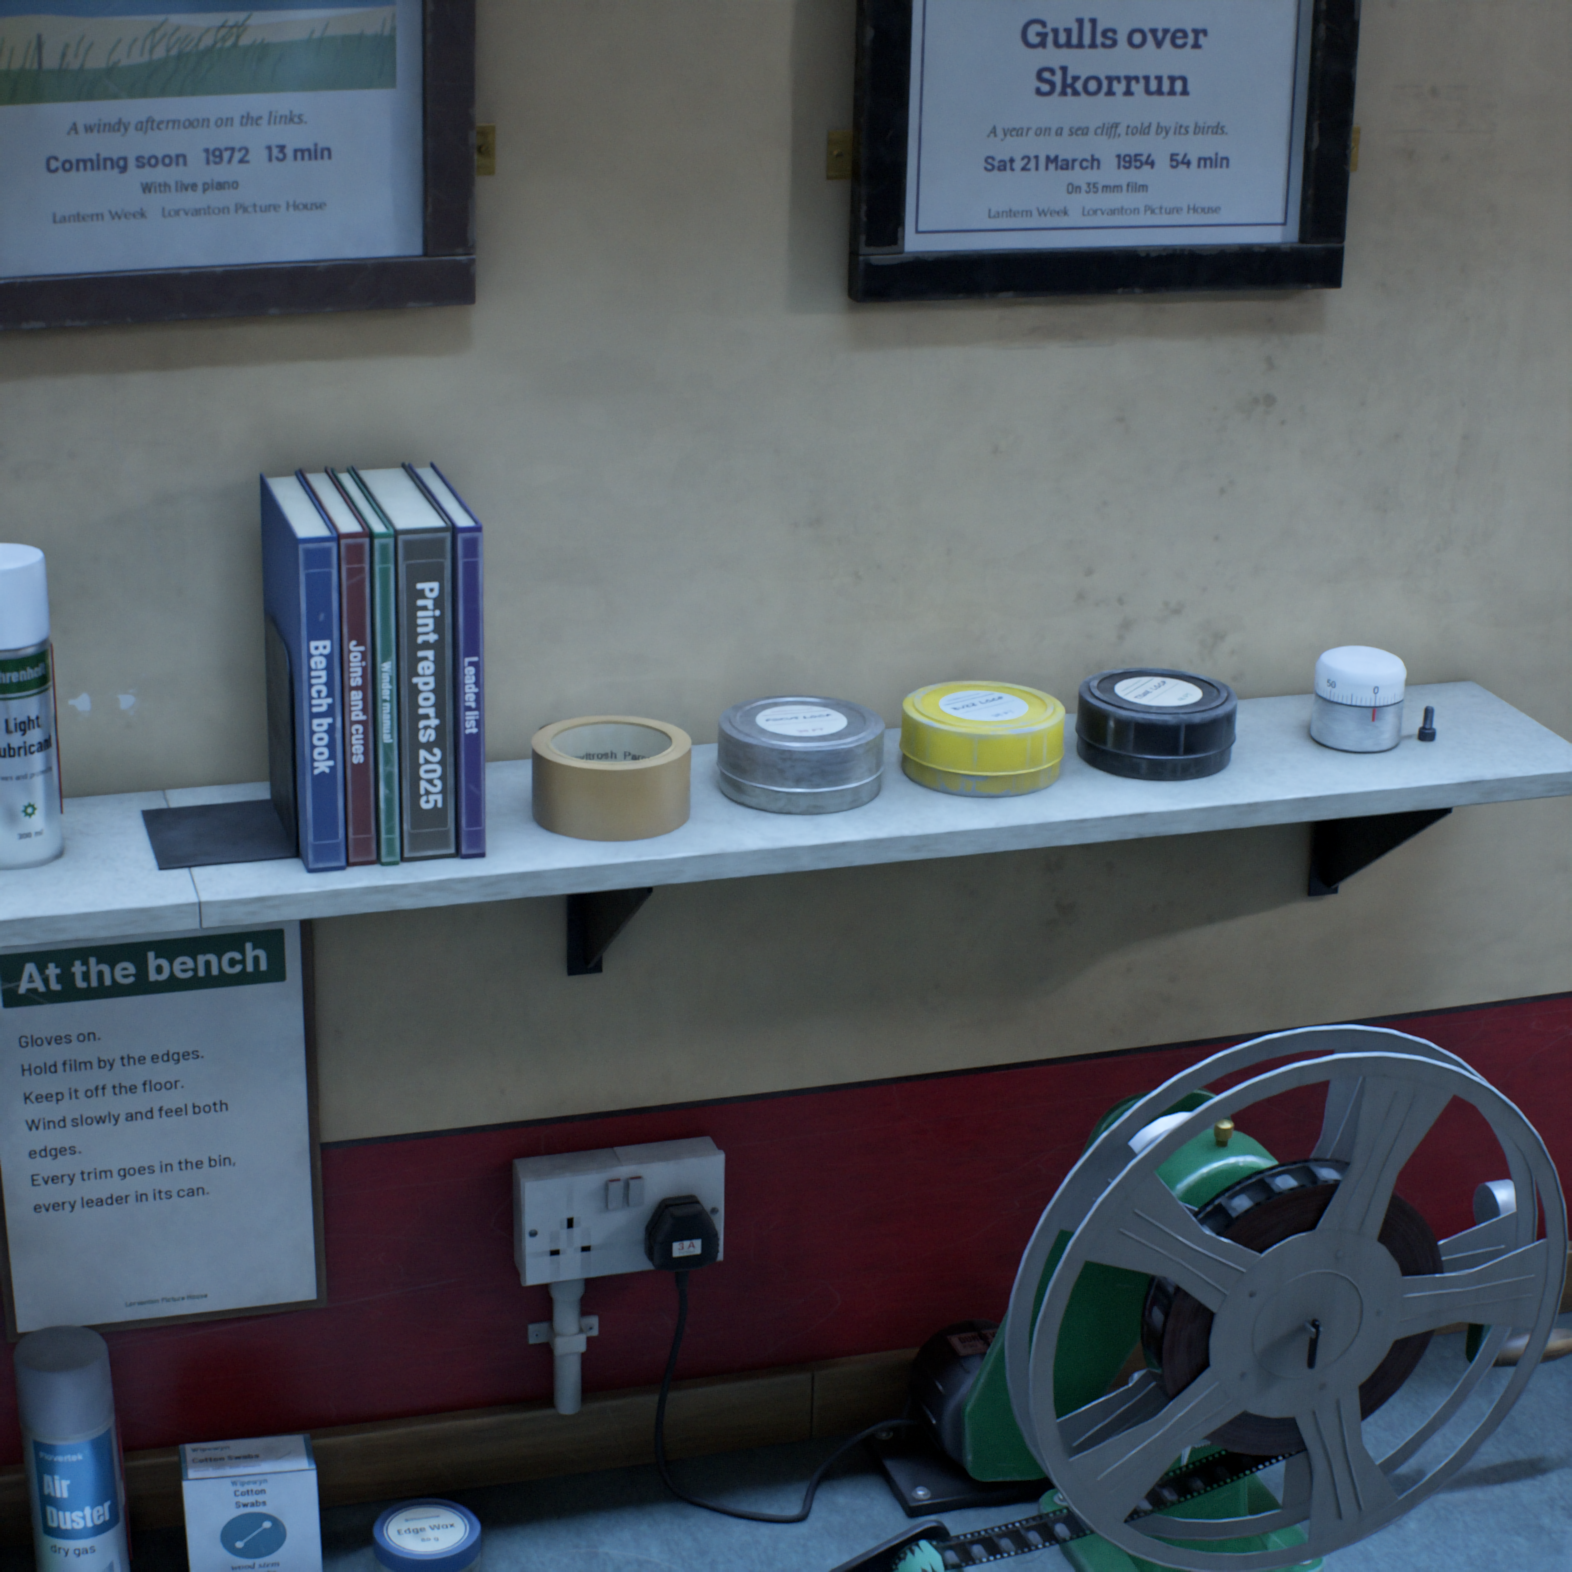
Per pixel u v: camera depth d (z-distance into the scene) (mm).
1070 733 2065
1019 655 2082
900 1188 2205
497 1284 2131
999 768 1936
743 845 1858
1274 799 1957
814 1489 2165
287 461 1879
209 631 1902
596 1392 2184
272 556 1831
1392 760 2029
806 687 2042
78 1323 2033
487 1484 2166
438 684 1785
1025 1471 2147
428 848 1819
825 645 2035
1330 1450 1934
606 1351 2178
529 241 1877
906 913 2126
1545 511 2172
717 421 1957
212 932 1964
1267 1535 2103
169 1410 2087
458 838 1825
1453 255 2076
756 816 1905
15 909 1735
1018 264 1958
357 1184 2070
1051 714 1962
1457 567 2165
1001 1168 2225
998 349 1998
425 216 1831
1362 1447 1942
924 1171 2206
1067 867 2153
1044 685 2096
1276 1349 1889
